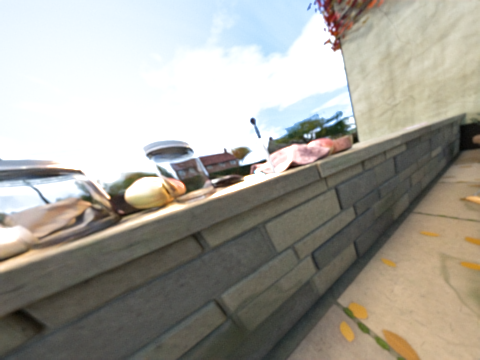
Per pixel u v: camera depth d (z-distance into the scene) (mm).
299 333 294
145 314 170
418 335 245
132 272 157
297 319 310
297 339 285
